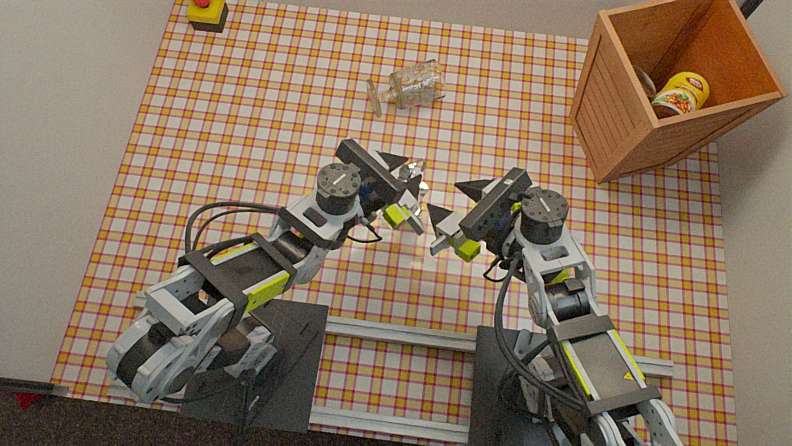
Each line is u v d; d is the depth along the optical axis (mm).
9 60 827
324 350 1046
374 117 1215
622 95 953
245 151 1182
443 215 852
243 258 724
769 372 943
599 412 609
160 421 1715
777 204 977
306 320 1028
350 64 1259
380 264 1104
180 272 639
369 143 1194
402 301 1080
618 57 919
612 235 1134
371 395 1021
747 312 1025
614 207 1155
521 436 959
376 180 821
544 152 1194
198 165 1169
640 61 1095
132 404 1008
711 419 1018
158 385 619
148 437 1699
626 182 1174
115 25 1085
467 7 1246
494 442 964
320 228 783
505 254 816
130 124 1184
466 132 1207
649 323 1075
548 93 1244
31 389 940
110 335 1048
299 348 1001
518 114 1224
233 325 664
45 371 1003
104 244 1107
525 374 658
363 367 1037
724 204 1148
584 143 1177
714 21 996
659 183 1175
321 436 1709
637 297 1092
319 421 976
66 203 1003
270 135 1196
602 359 666
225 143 1187
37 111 900
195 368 680
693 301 1091
